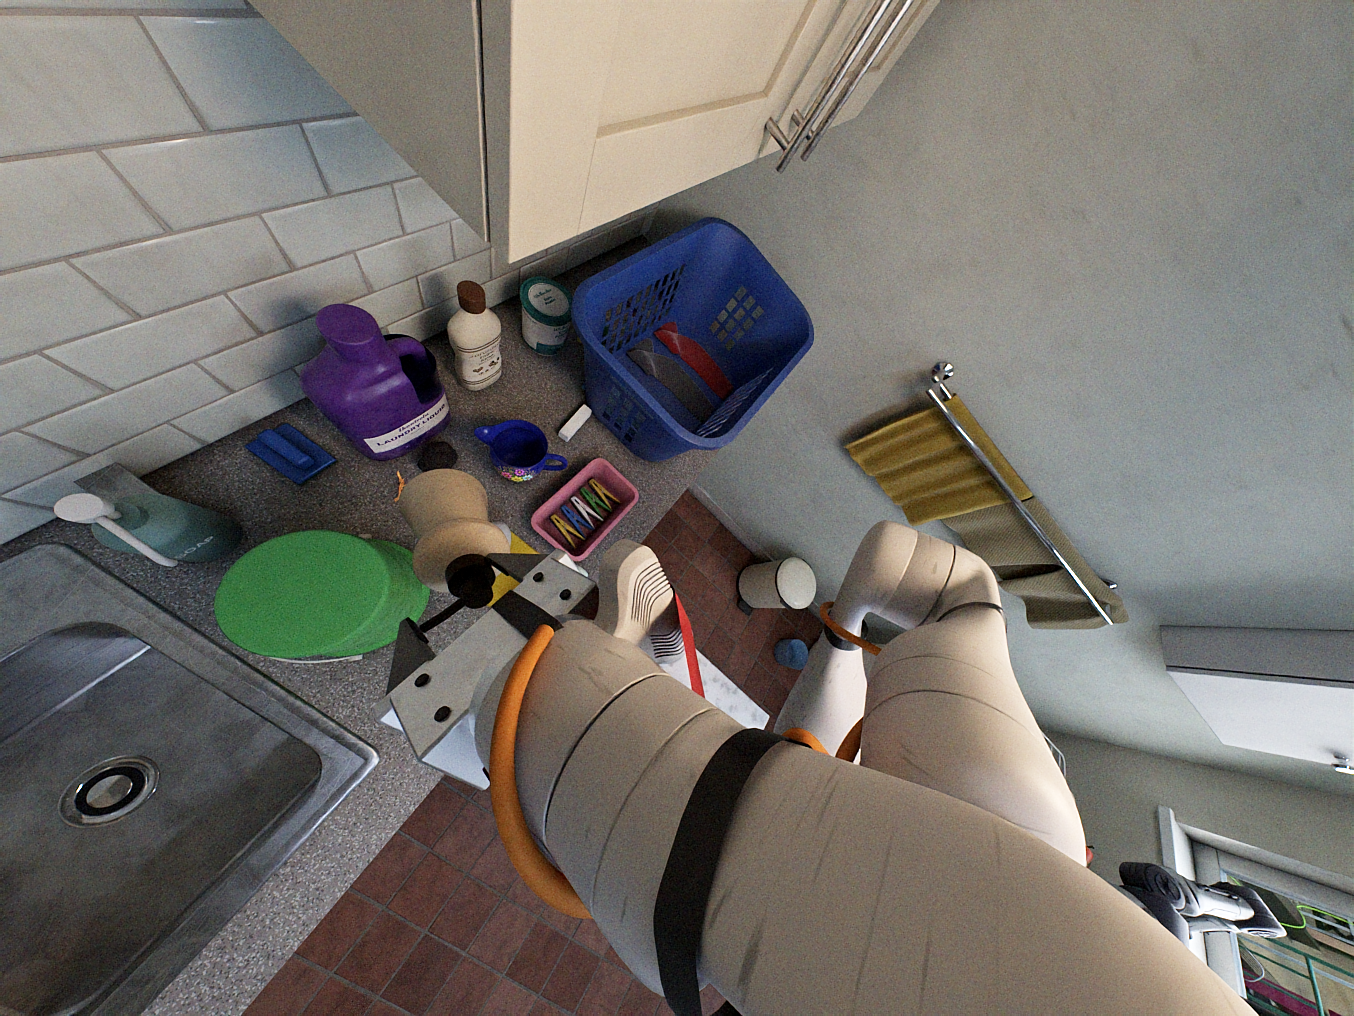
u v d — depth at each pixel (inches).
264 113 13.37
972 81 23.45
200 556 19.31
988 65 22.72
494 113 7.18
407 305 24.59
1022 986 2.23
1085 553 40.62
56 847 19.54
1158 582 38.43
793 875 3.06
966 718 5.17
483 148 7.91
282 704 20.15
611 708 4.92
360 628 16.81
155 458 19.58
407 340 20.24
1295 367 24.16
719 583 76.47
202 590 19.92
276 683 20.27
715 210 37.32
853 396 43.04
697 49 9.83
